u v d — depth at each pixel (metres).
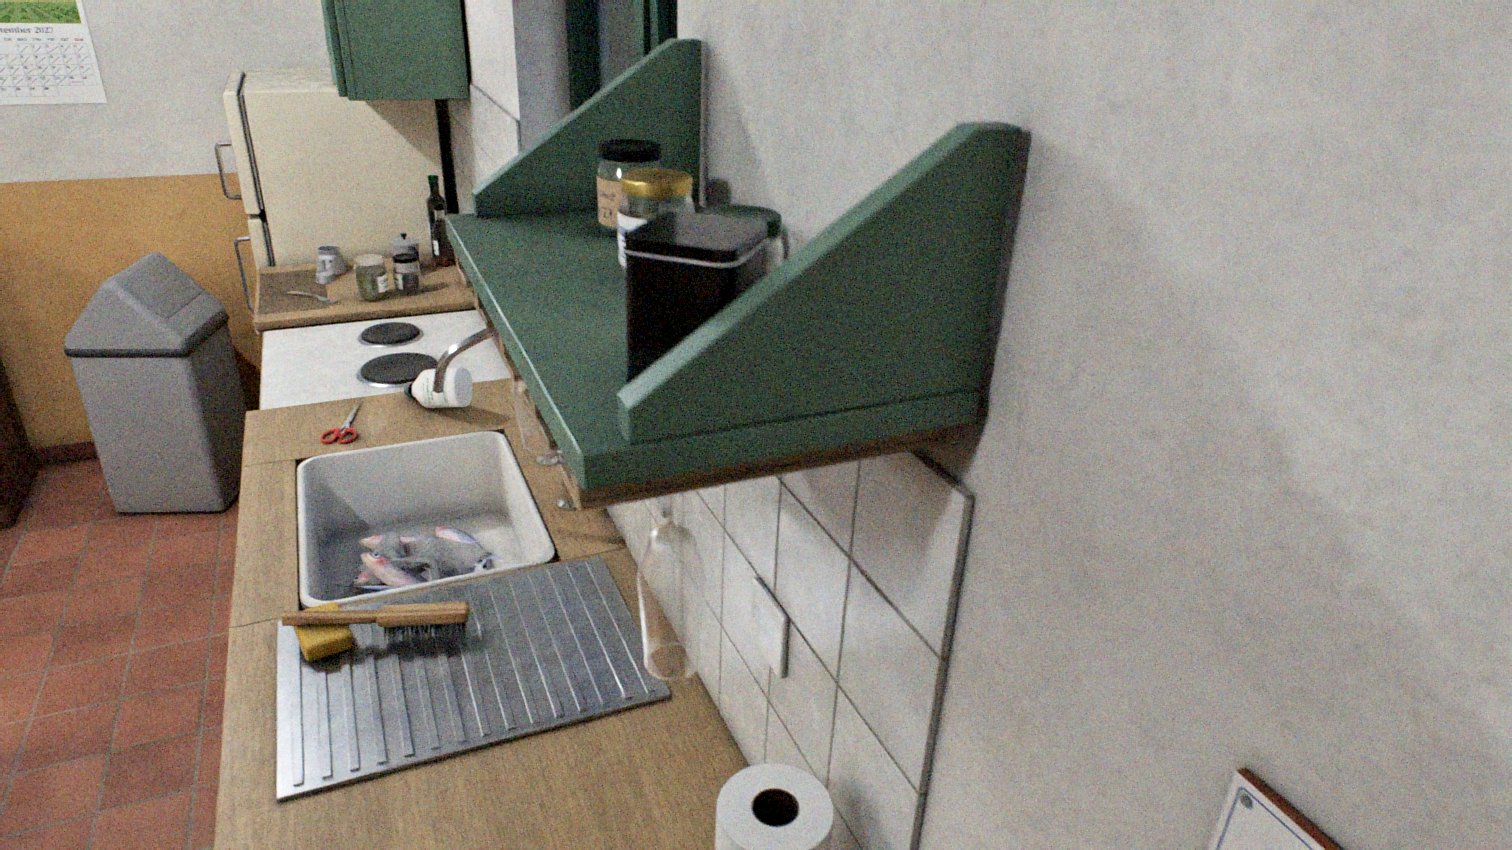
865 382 0.616
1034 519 0.641
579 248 0.921
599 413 0.602
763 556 1.086
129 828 2.186
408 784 1.197
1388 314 0.403
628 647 1.426
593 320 0.749
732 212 0.721
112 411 3.155
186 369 3.116
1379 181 0.399
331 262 2.921
